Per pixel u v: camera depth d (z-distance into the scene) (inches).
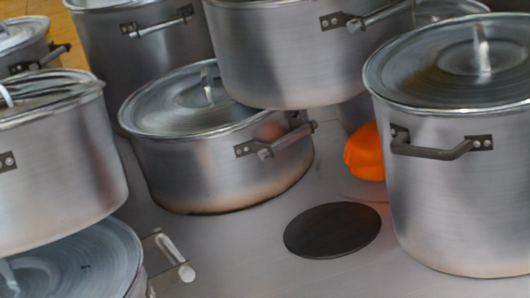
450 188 33.73
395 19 40.38
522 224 34.16
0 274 35.02
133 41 49.11
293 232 41.13
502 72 33.25
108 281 33.20
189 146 41.64
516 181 32.98
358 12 38.81
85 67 87.77
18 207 31.75
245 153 42.16
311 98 40.40
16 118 30.93
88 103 33.75
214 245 41.90
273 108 41.25
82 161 33.34
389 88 34.58
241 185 43.13
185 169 42.51
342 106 48.08
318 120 51.12
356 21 37.04
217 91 45.50
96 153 34.11
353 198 43.18
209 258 41.04
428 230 35.77
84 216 33.54
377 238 39.93
